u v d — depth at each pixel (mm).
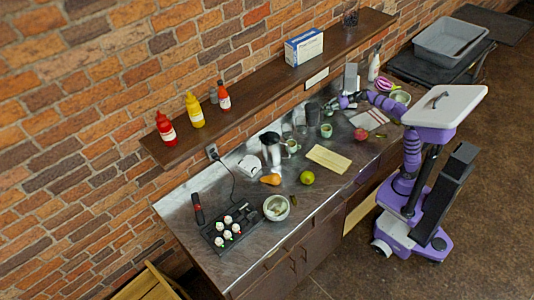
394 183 2168
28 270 1490
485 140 3164
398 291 2351
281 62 1806
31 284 1542
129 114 1414
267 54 1779
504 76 3730
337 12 1987
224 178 1939
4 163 1183
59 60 1126
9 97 1086
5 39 999
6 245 1355
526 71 3756
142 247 1932
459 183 1740
